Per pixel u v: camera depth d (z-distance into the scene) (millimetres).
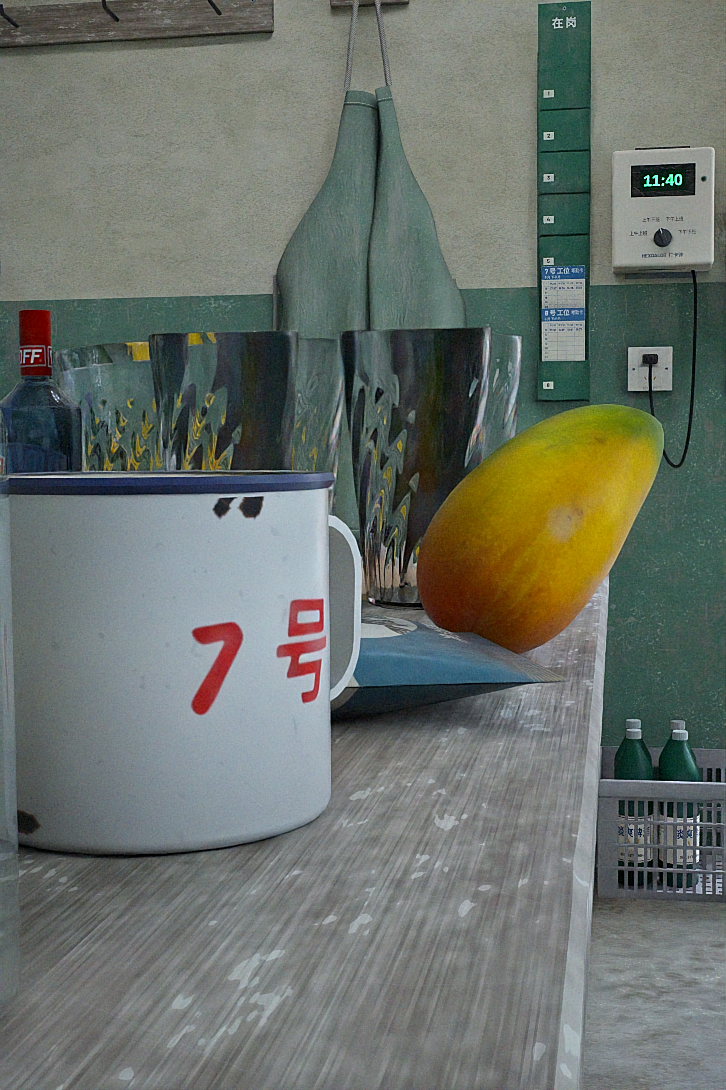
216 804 332
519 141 2938
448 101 2957
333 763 427
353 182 2940
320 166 3011
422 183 2978
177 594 326
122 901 299
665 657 2963
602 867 2695
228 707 332
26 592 330
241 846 339
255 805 337
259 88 3021
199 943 273
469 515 610
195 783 329
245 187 3042
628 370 2898
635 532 2955
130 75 3066
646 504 2947
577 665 613
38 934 279
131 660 325
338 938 275
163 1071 217
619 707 2987
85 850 330
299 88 3007
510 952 267
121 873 318
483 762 427
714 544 2930
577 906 297
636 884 2686
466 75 2947
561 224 2918
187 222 3068
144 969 260
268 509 336
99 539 323
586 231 2913
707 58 2865
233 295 3063
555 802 378
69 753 328
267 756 339
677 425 2926
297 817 348
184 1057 222
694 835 2662
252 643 334
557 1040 227
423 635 501
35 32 3074
